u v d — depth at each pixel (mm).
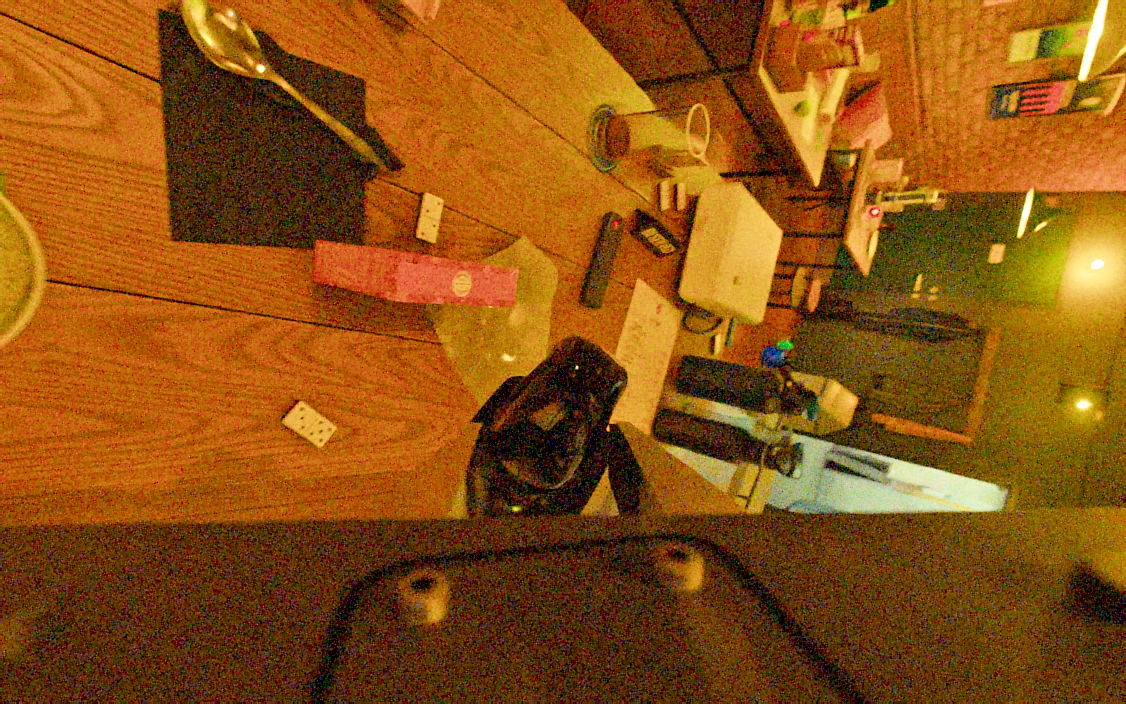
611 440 132
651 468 104
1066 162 4142
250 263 424
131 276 366
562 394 88
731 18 2617
